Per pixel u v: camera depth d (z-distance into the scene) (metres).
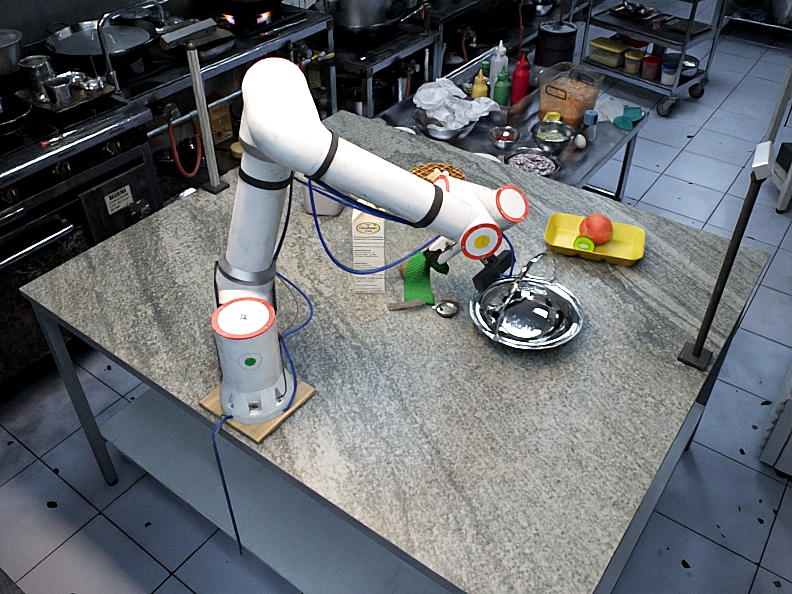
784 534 2.072
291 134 1.093
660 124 4.199
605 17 4.363
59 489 2.192
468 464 1.321
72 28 2.863
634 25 4.249
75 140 2.151
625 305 1.681
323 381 1.487
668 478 1.960
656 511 2.137
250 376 1.325
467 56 4.593
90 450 2.312
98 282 1.748
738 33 5.453
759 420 2.415
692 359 1.522
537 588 1.130
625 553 1.782
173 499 2.167
